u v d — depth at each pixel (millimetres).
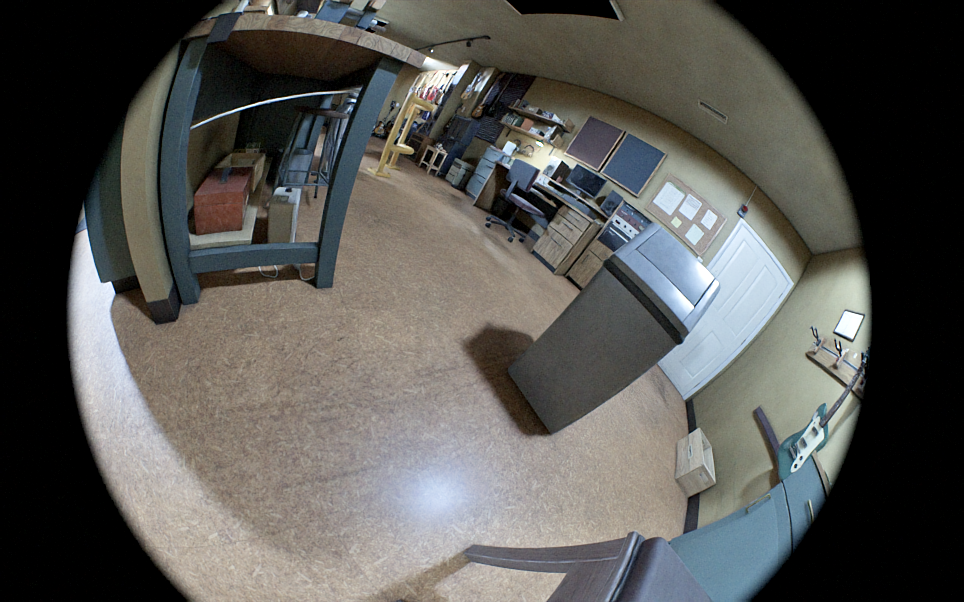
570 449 839
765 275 1186
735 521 260
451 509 504
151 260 225
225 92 277
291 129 821
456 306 1191
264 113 813
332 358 670
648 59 837
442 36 2109
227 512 207
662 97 1247
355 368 690
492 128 3412
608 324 668
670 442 1233
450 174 3791
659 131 1720
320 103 1021
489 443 718
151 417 178
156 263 245
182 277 376
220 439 315
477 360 984
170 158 153
